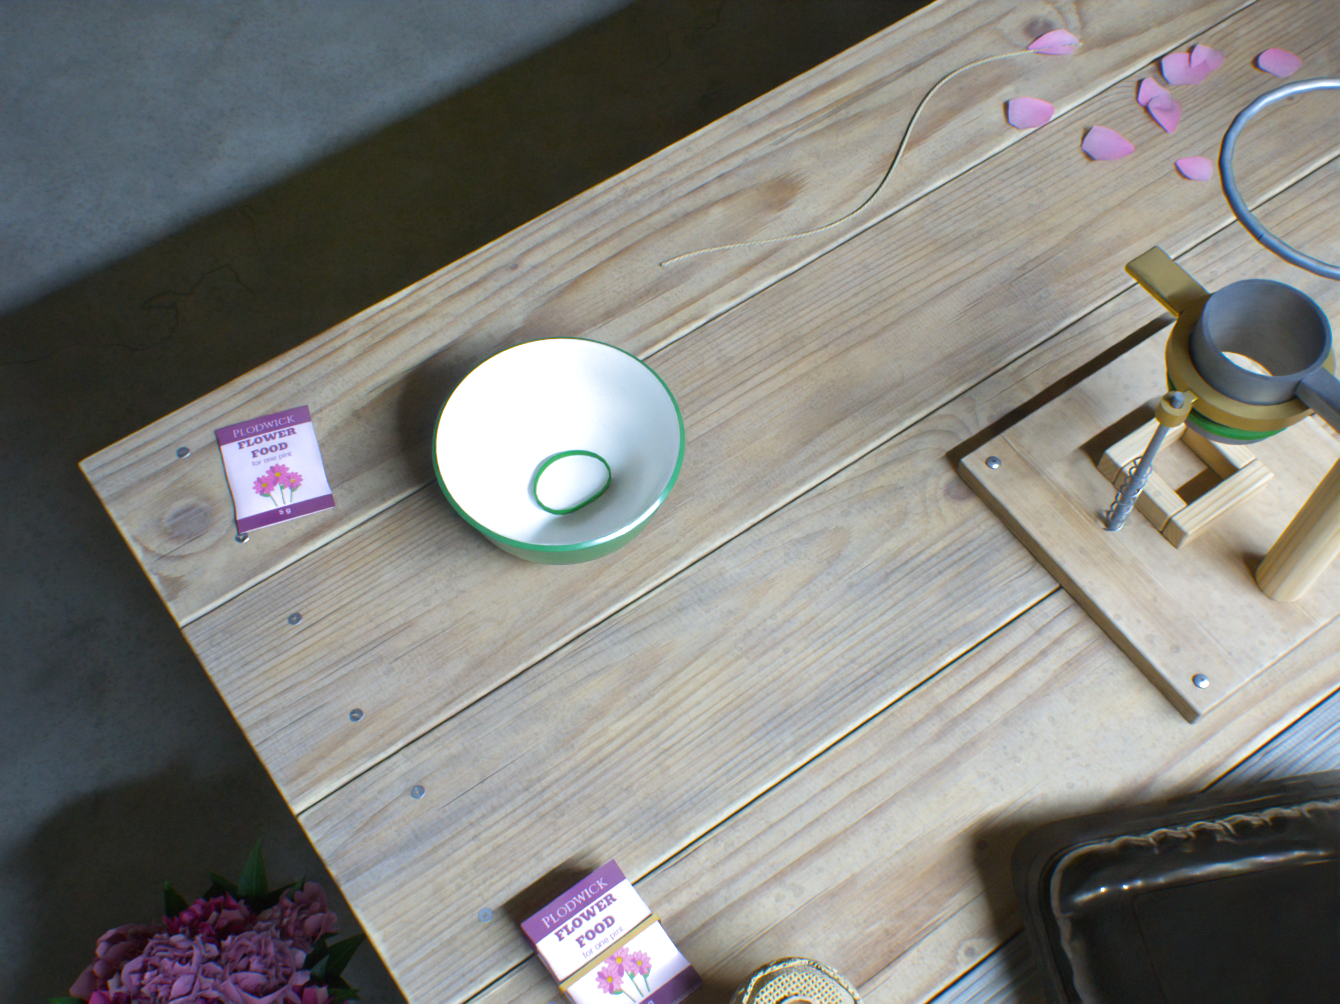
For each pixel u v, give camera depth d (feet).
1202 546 3.086
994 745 2.948
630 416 3.199
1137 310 3.436
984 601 3.094
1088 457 3.186
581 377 3.196
